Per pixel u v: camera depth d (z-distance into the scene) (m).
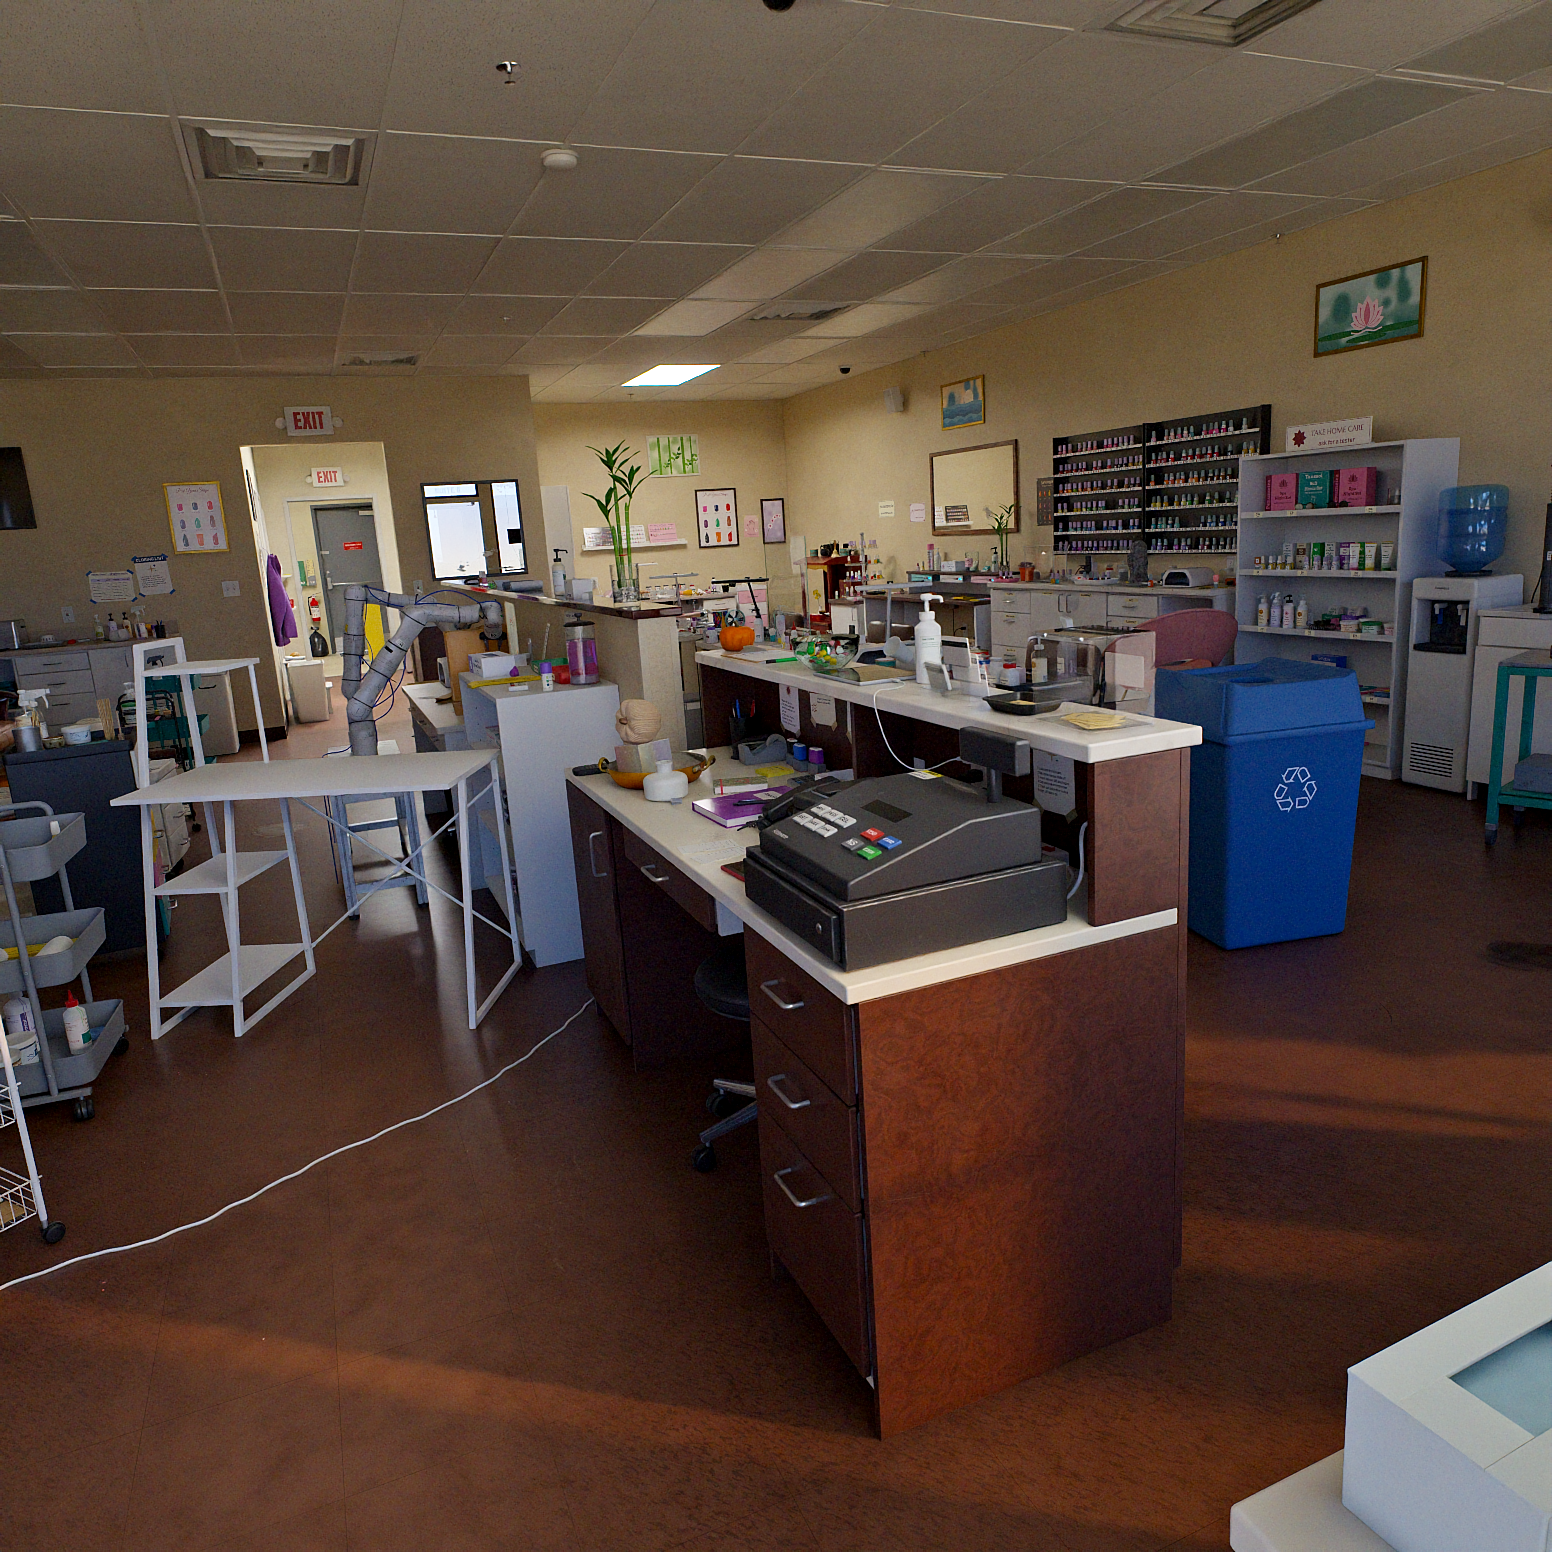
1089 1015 1.738
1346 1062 2.767
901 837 1.676
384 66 3.141
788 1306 2.031
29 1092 2.869
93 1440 1.824
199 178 3.939
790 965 1.749
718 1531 1.583
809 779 2.762
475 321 6.774
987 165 4.398
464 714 4.342
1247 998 3.155
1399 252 5.315
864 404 10.311
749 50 3.192
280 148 3.701
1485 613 4.772
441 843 5.379
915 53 3.291
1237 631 5.868
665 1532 1.587
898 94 3.600
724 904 1.999
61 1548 1.625
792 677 2.626
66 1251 2.337
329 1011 3.480
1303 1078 2.705
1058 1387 1.803
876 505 10.375
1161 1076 1.823
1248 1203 2.240
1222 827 3.397
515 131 3.706
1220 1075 2.744
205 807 3.685
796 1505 1.617
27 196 4.028
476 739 4.377
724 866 2.115
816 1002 1.671
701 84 3.408
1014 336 8.118
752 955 1.910
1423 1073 2.691
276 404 8.397
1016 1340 1.797
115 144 3.587
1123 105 3.830
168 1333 2.066
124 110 3.327
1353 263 5.545
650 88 3.415
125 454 8.071
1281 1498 0.605
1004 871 1.692
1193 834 3.565
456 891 4.612
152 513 8.202
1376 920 3.662
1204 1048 2.884
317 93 3.292
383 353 7.631
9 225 4.341
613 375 9.422
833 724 2.861
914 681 2.396
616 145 3.896
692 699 6.774
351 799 4.250
